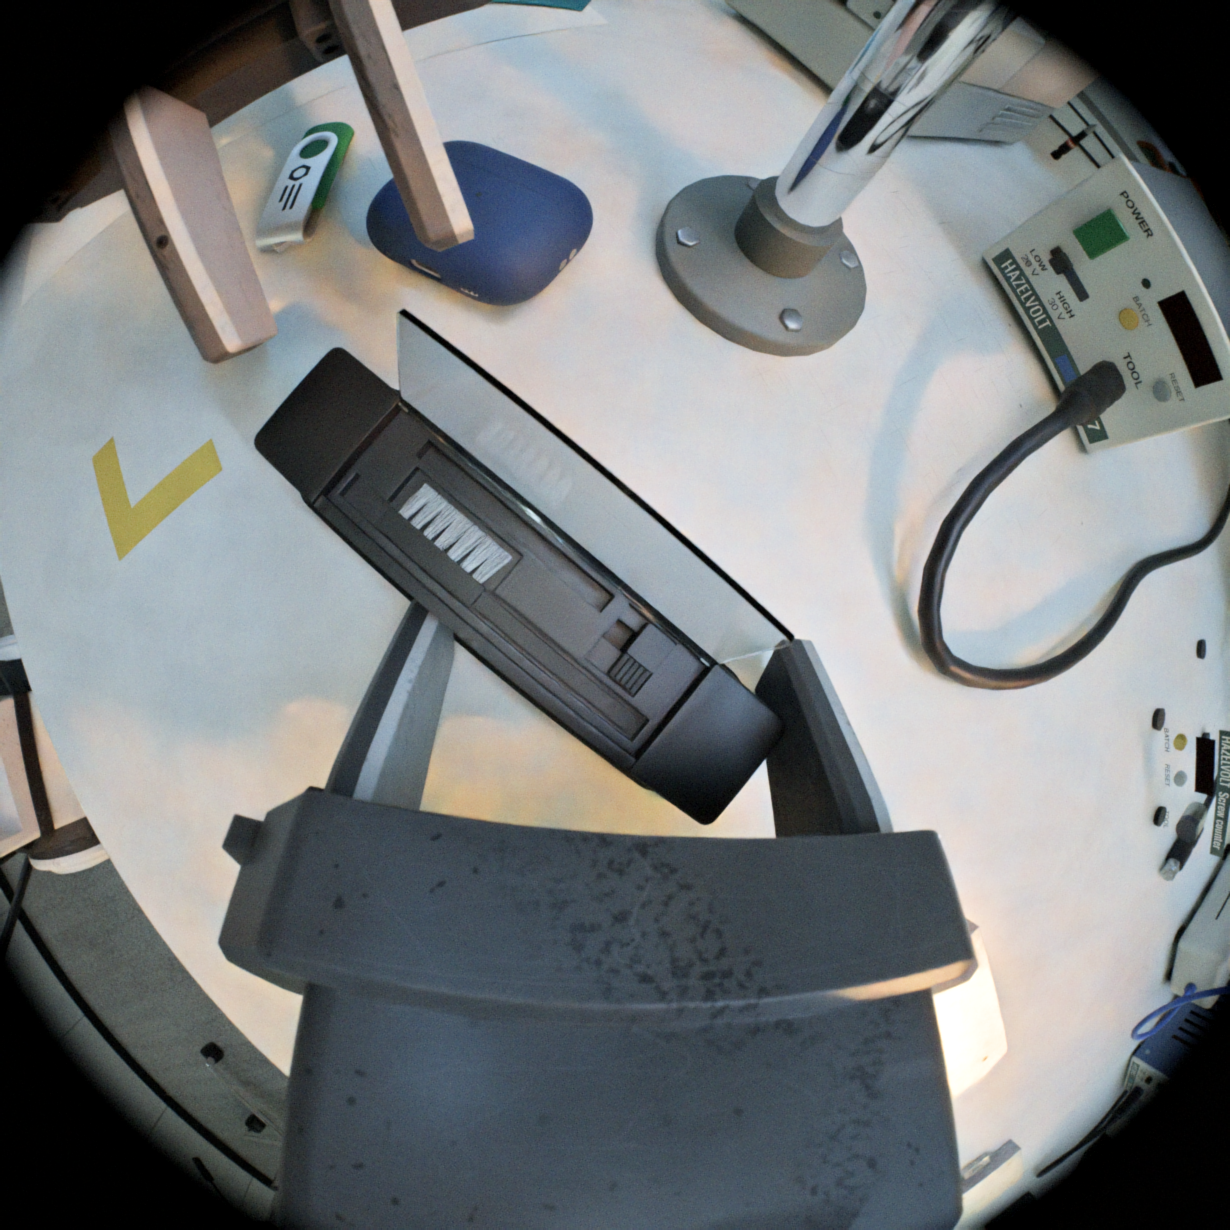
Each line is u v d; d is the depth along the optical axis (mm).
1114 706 176
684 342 141
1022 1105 183
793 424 146
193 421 117
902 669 152
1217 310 80
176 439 116
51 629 106
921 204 159
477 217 108
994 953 165
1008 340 165
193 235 51
